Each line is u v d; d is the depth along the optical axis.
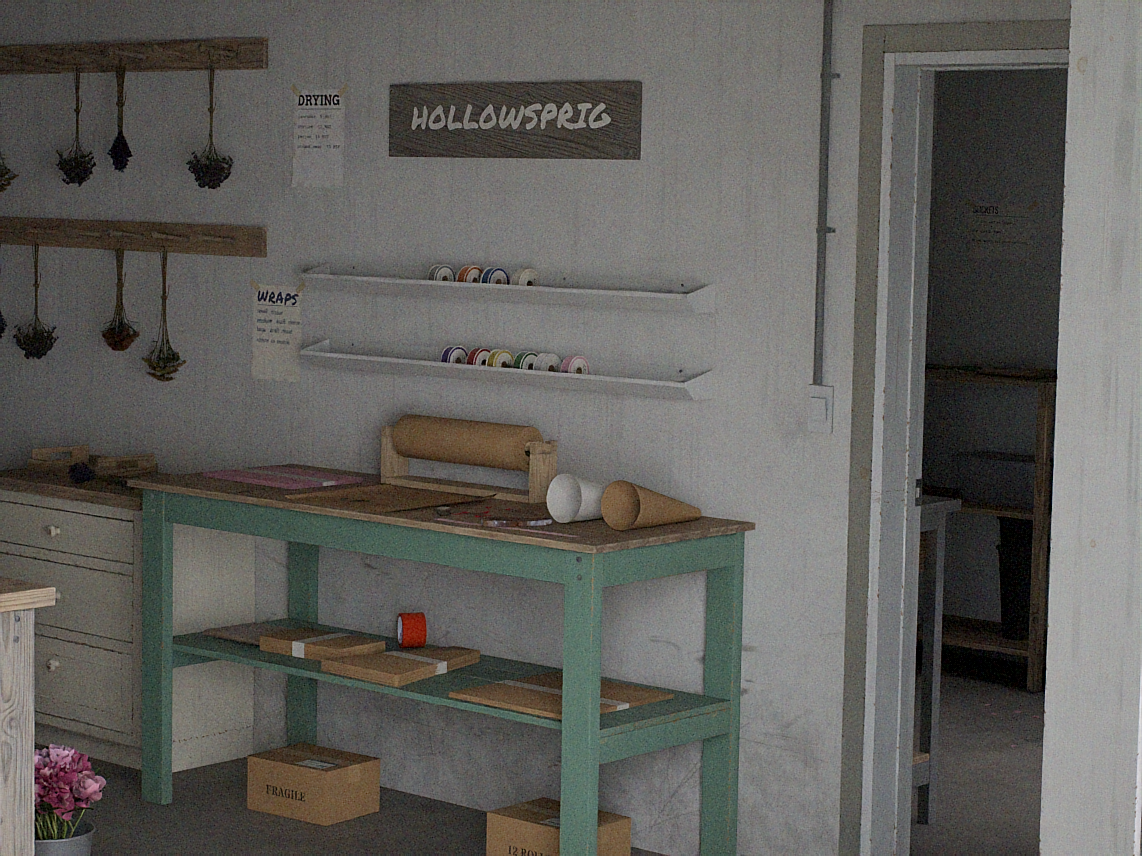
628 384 6.524
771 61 6.303
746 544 6.440
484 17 6.925
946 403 9.624
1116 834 3.844
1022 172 9.351
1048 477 8.862
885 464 6.152
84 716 7.548
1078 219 3.826
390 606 7.294
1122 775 3.831
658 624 6.644
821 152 6.183
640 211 6.605
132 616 7.375
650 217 6.584
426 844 6.728
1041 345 9.341
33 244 8.248
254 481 7.013
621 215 6.648
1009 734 8.221
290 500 6.671
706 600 6.535
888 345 6.123
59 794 5.429
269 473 7.154
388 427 7.058
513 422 6.940
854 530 6.205
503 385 6.956
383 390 7.262
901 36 6.036
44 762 5.463
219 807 7.078
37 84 8.221
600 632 6.035
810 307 6.268
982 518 9.548
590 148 6.678
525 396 6.905
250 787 7.056
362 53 7.240
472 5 6.951
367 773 7.012
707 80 6.437
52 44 8.159
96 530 7.460
